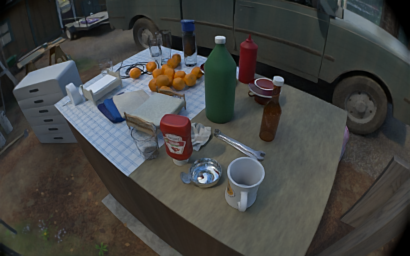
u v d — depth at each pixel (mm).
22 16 4717
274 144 700
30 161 2017
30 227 1395
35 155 2089
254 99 879
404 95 1302
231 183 482
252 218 519
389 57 1263
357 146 1945
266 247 454
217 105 727
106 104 860
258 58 2453
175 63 1082
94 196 1717
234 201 525
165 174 638
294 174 606
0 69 2724
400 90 1321
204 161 646
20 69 4768
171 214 672
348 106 2007
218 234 494
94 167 1285
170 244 1258
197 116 823
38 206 1584
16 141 2296
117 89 1006
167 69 994
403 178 309
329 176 584
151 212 885
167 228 902
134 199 958
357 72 1746
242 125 775
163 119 567
